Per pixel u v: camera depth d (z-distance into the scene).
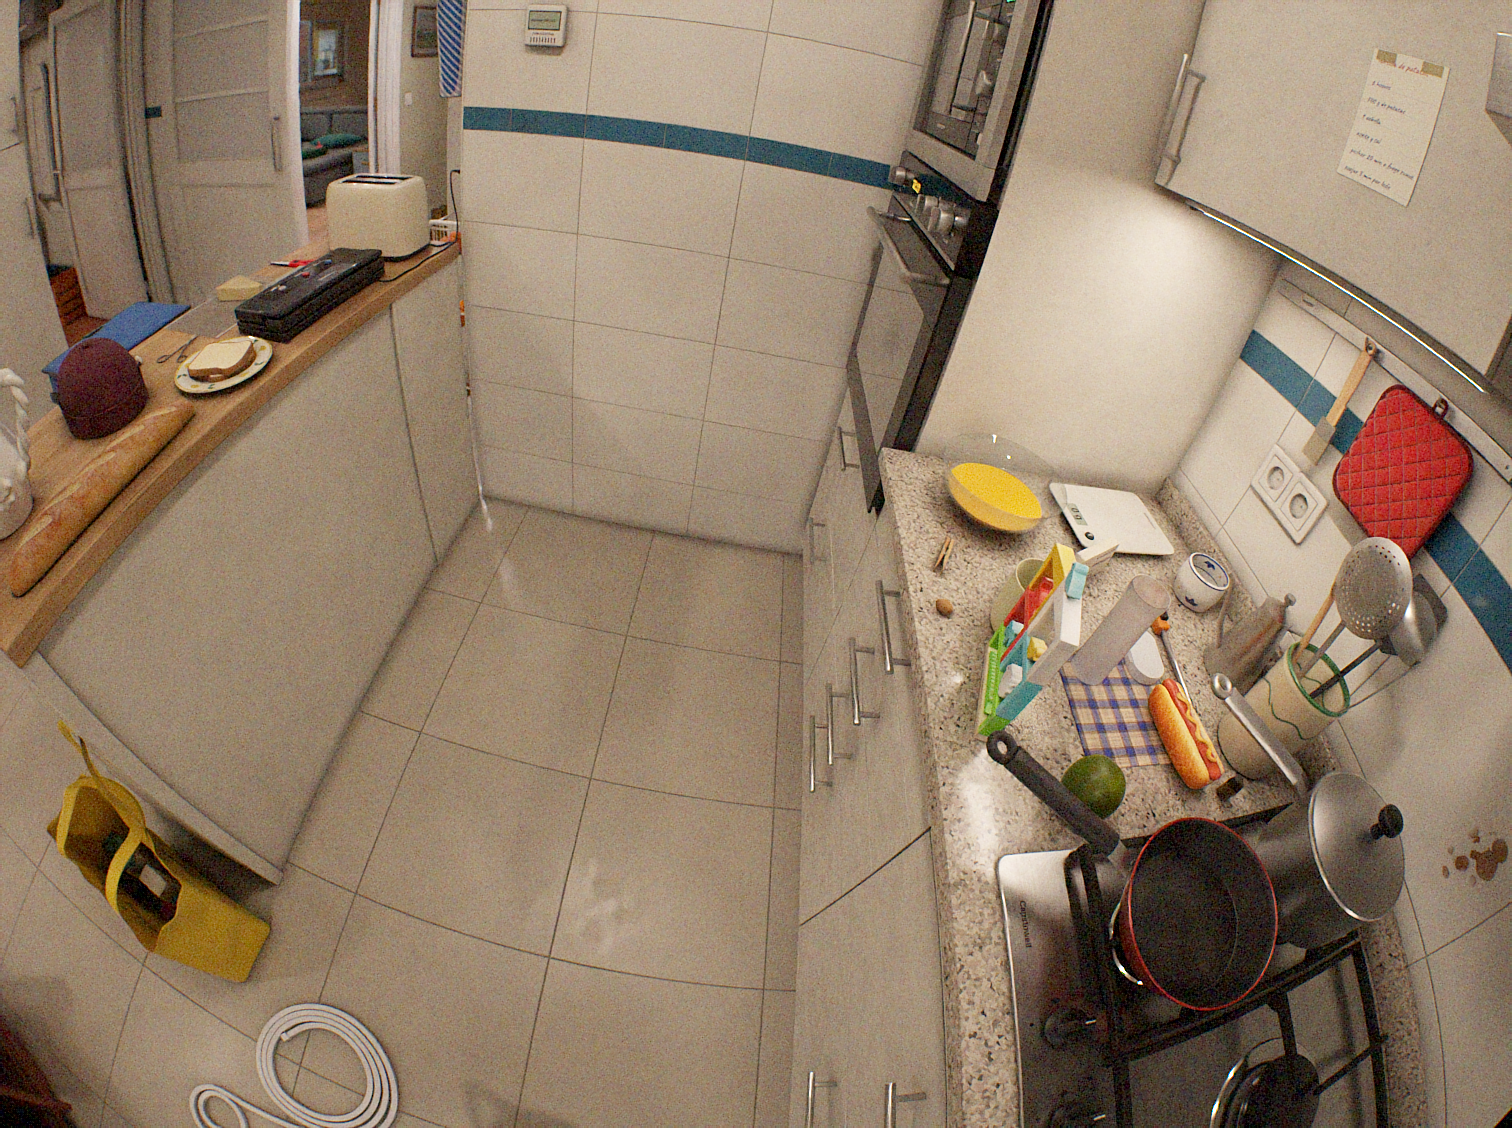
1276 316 0.765
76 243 2.122
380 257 1.204
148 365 0.791
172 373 0.789
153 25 1.609
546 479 1.926
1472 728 0.276
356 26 6.957
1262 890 0.323
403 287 1.246
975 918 0.400
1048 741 0.569
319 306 1.015
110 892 0.405
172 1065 0.320
